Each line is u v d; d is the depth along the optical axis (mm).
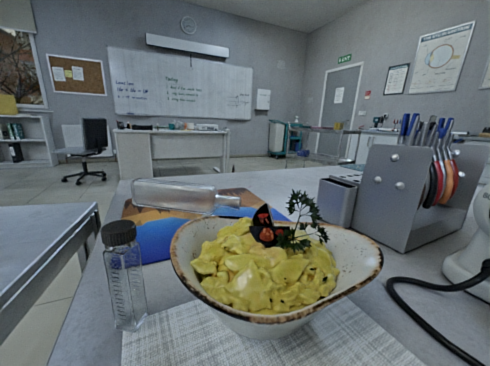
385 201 307
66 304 1078
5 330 230
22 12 3327
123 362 152
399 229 294
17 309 247
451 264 244
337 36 4630
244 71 5012
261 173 724
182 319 186
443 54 3035
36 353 854
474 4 2720
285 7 4242
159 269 248
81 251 456
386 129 3573
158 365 151
